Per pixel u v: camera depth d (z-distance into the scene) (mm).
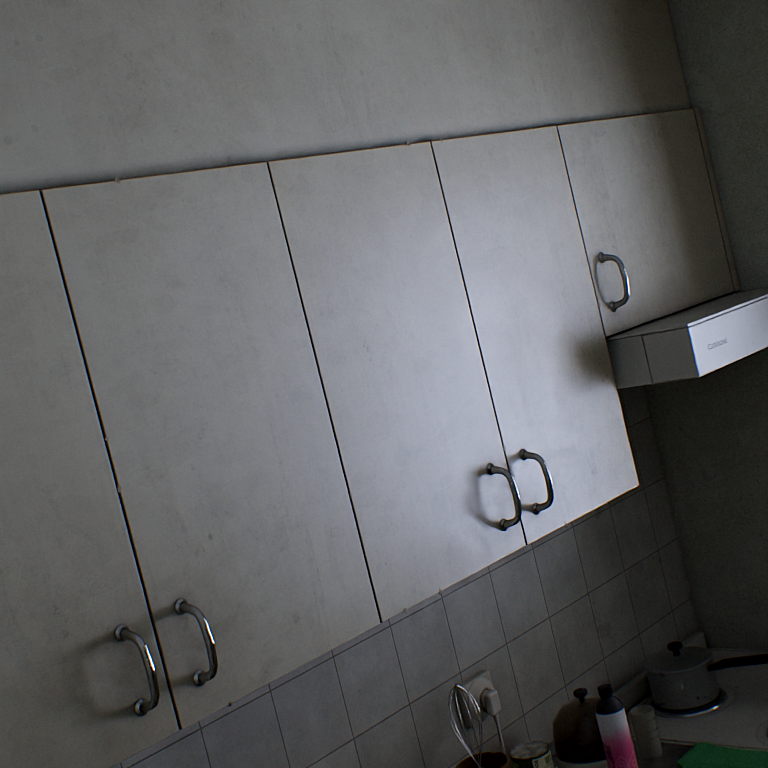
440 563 1952
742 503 2869
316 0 1941
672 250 2568
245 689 1652
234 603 1657
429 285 2016
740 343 2394
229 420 1690
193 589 1613
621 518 2841
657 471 2972
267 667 1683
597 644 2716
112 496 1544
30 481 1467
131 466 1569
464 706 2374
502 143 2202
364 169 1941
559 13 2418
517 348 2159
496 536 2056
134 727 1525
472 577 2453
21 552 1448
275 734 2057
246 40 1826
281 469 1744
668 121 2622
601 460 2295
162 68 1709
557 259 2276
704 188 2695
